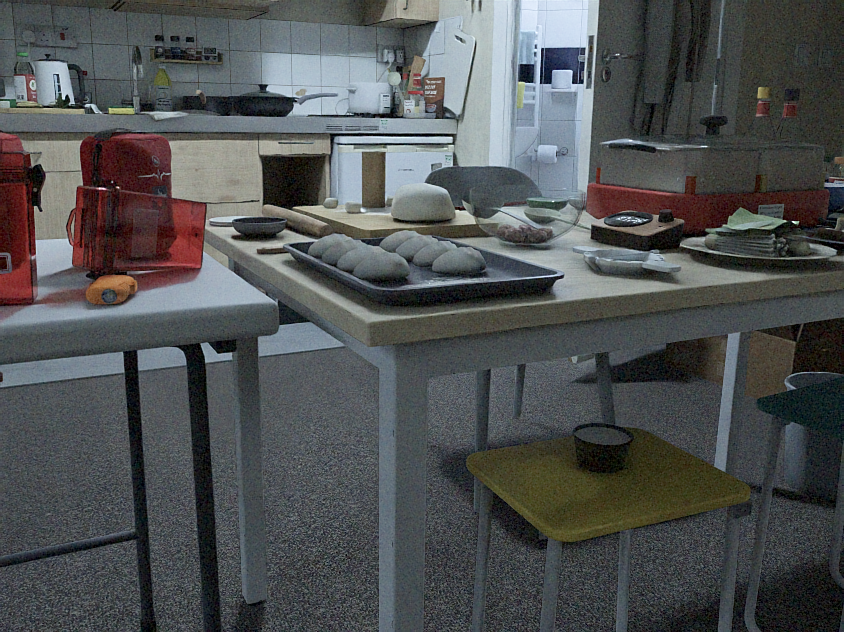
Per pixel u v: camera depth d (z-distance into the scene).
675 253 1.146
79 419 2.489
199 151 3.289
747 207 1.295
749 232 1.065
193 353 0.972
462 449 2.306
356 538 1.810
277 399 2.691
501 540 1.810
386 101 3.944
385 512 0.873
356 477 2.117
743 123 3.245
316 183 3.693
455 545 1.786
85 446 2.288
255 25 3.836
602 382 2.058
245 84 3.874
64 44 3.466
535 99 4.504
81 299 0.898
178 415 2.535
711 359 2.923
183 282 0.997
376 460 2.224
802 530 1.873
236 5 3.433
